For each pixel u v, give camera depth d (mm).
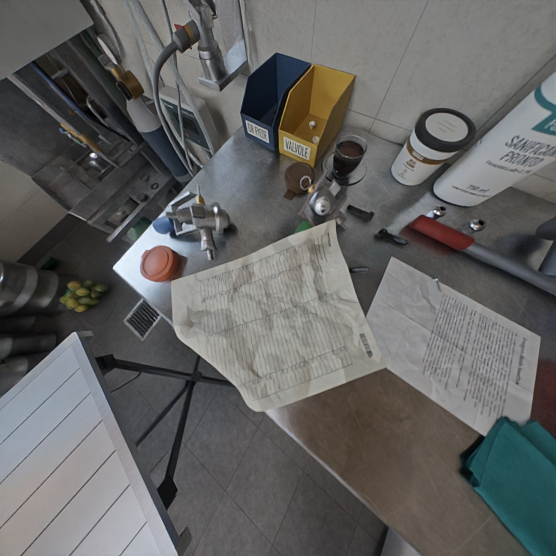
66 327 1144
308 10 247
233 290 239
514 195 259
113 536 296
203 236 233
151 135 632
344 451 176
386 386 192
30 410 368
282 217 273
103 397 367
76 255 1327
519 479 154
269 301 230
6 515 314
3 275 889
